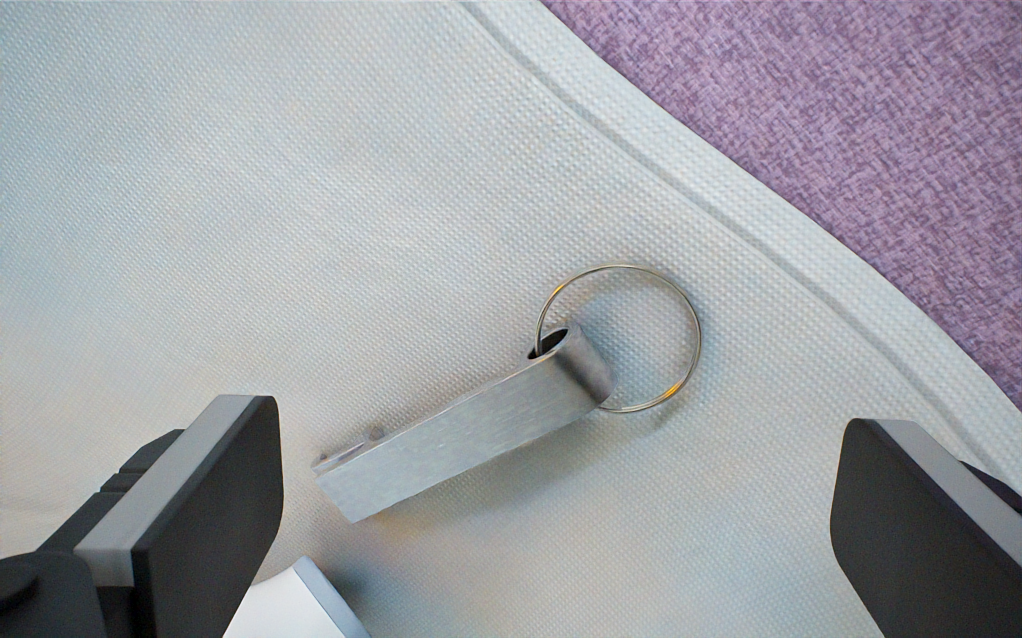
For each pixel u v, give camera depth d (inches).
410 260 5.61
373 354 6.10
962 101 4.23
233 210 5.87
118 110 5.76
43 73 5.81
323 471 6.18
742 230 4.78
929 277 4.67
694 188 4.75
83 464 7.74
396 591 7.27
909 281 4.71
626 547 6.22
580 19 4.58
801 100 4.43
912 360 4.85
